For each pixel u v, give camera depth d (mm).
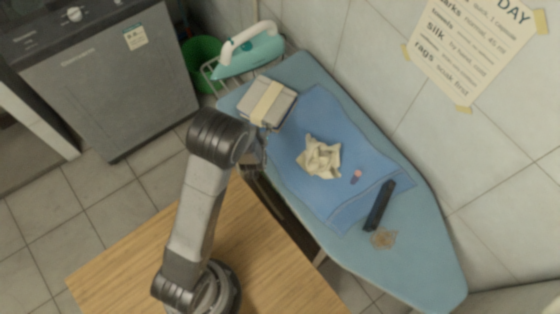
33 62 1311
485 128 912
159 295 779
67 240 1949
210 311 909
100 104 1665
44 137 1852
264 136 992
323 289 1145
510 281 1173
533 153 836
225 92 2295
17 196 2029
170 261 726
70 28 1319
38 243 1940
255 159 816
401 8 923
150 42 1565
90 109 1651
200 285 775
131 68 1612
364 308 1857
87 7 1344
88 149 2138
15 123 2187
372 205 1174
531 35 693
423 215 1168
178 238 705
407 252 1126
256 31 1268
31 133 2123
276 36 1338
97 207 2016
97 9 1347
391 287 1088
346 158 1232
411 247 1131
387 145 1254
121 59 1542
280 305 1125
